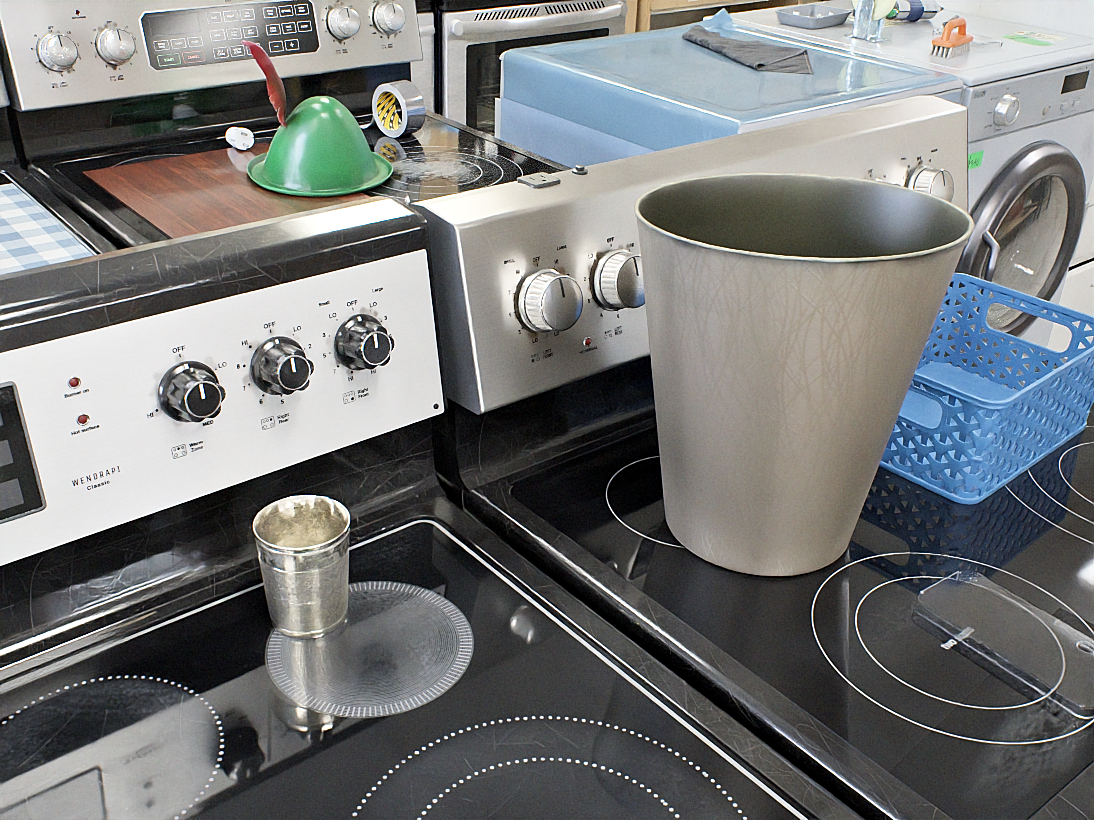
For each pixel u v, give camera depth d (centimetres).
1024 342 127.7
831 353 87.2
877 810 77.5
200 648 88.4
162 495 87.5
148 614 91.4
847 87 229.6
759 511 95.2
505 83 248.9
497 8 363.7
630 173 111.7
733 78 233.1
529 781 78.0
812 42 264.7
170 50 196.0
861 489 97.3
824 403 89.6
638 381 121.6
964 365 133.8
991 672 89.3
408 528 103.3
